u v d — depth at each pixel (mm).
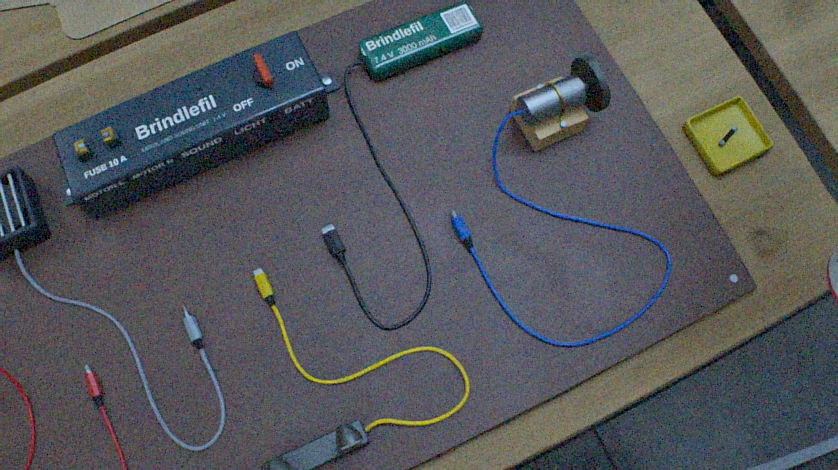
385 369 714
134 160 711
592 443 1481
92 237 751
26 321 722
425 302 731
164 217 759
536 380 712
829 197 791
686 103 824
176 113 728
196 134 721
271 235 754
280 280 740
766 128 816
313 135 790
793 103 846
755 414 1500
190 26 846
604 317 732
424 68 818
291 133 788
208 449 687
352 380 710
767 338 1552
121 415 695
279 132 773
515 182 777
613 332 724
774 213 783
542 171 781
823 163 1688
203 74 742
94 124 723
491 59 823
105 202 733
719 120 813
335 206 765
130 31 850
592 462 1469
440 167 781
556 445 1479
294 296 735
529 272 746
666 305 737
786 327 1561
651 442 1482
